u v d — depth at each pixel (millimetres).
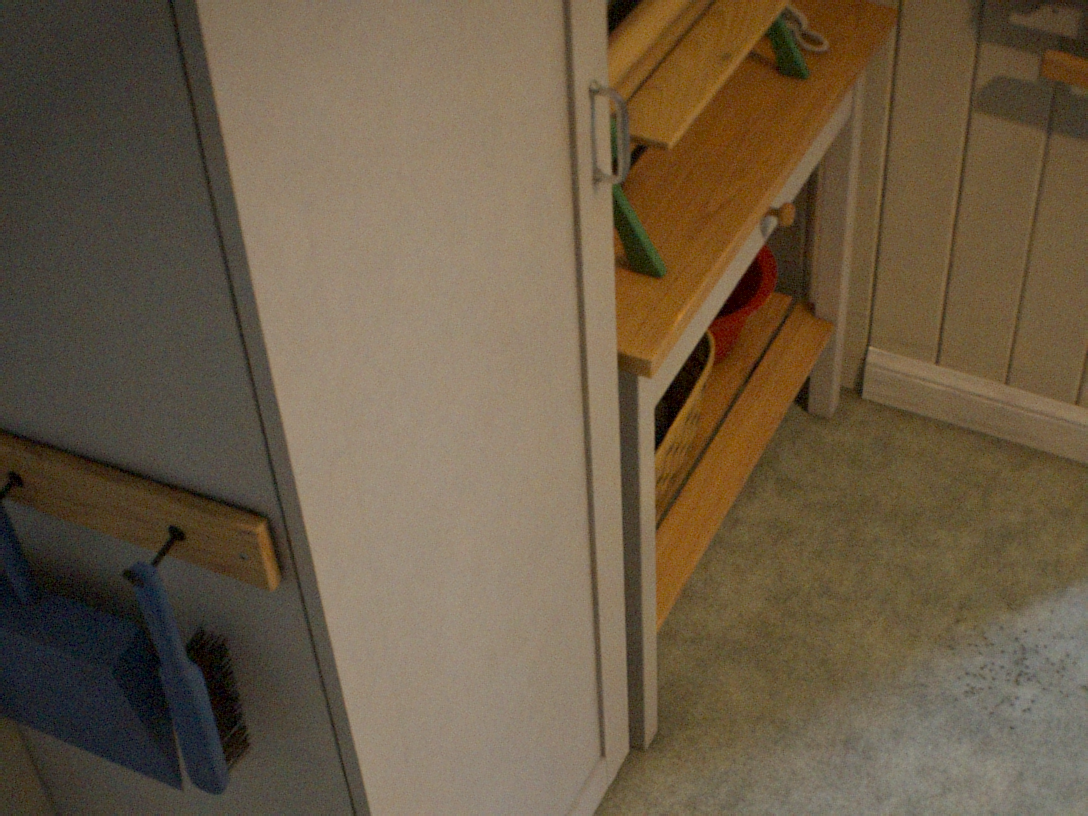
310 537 1314
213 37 986
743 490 2754
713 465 2495
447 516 1561
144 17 982
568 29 1448
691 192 2027
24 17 1022
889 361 2815
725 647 2546
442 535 1564
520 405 1636
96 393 1289
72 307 1223
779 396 2588
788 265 2770
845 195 2509
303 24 1083
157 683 1491
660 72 1889
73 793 1867
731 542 2682
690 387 2497
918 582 2618
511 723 1896
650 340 1850
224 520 1304
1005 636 2545
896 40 2383
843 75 2195
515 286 1536
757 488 2756
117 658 1422
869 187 2588
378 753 1564
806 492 2748
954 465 2780
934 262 2639
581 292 1673
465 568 1638
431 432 1473
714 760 2414
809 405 2851
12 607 1461
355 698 1482
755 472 2780
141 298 1181
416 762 1677
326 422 1279
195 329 1181
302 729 1528
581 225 1610
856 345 2831
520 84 1408
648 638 2259
